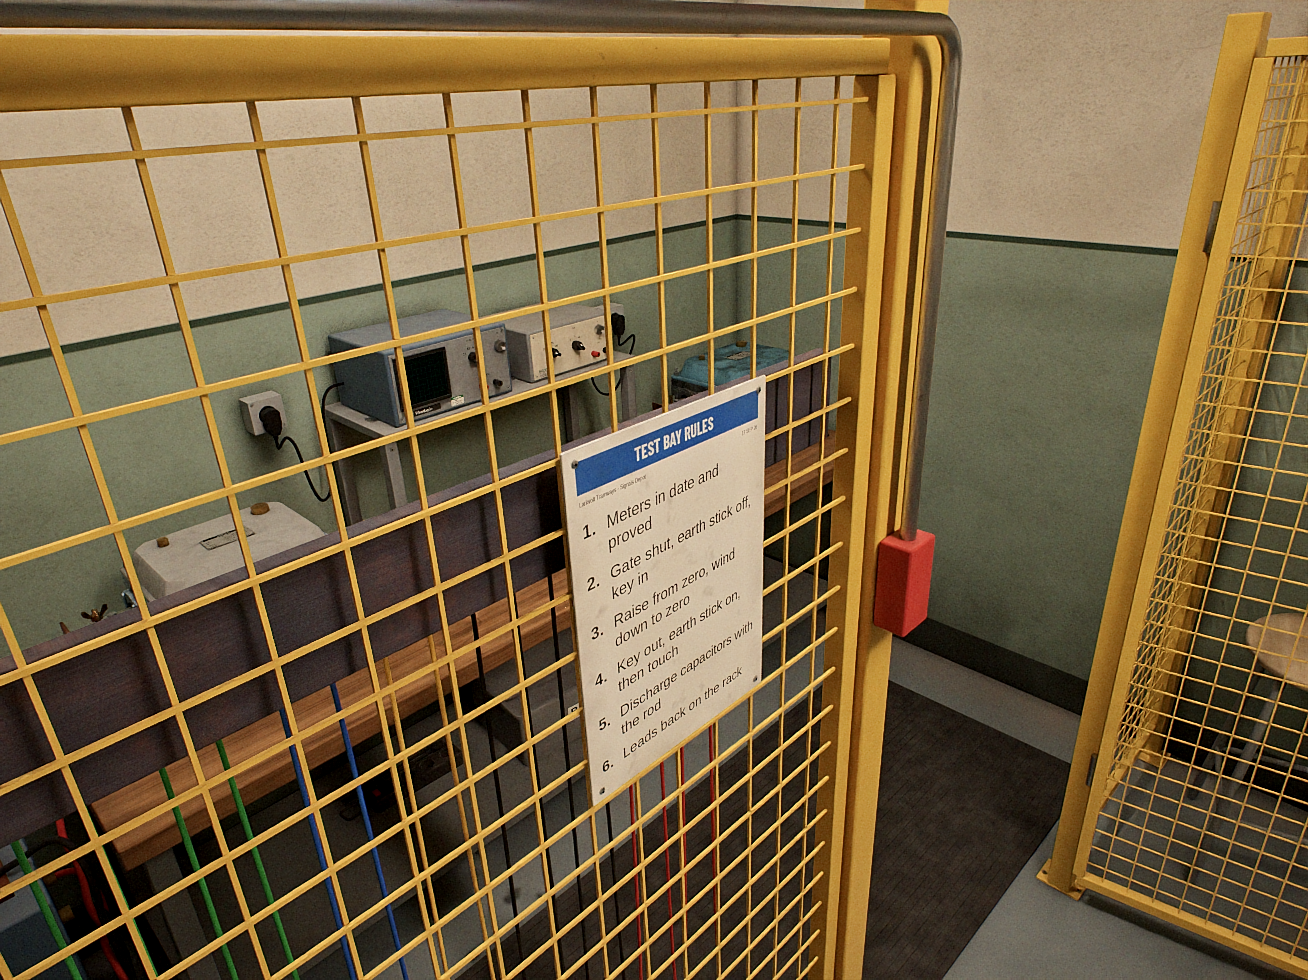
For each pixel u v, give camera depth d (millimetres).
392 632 524
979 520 2674
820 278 2794
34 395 1662
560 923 2059
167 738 443
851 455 816
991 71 2228
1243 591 2208
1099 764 1856
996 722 2636
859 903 1100
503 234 2310
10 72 309
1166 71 1967
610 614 629
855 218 733
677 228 2764
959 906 2054
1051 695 2695
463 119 2139
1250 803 2307
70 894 1968
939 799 2360
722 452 672
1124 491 2336
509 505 562
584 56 479
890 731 2613
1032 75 2164
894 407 813
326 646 494
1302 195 1829
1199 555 2176
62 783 412
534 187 494
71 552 1781
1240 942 1823
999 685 2794
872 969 1918
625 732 681
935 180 720
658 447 617
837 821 1012
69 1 284
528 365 2149
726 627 742
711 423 653
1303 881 2082
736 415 672
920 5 669
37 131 1558
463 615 560
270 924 1908
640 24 453
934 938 1981
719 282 2977
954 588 2818
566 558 595
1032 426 2458
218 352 1879
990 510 2636
